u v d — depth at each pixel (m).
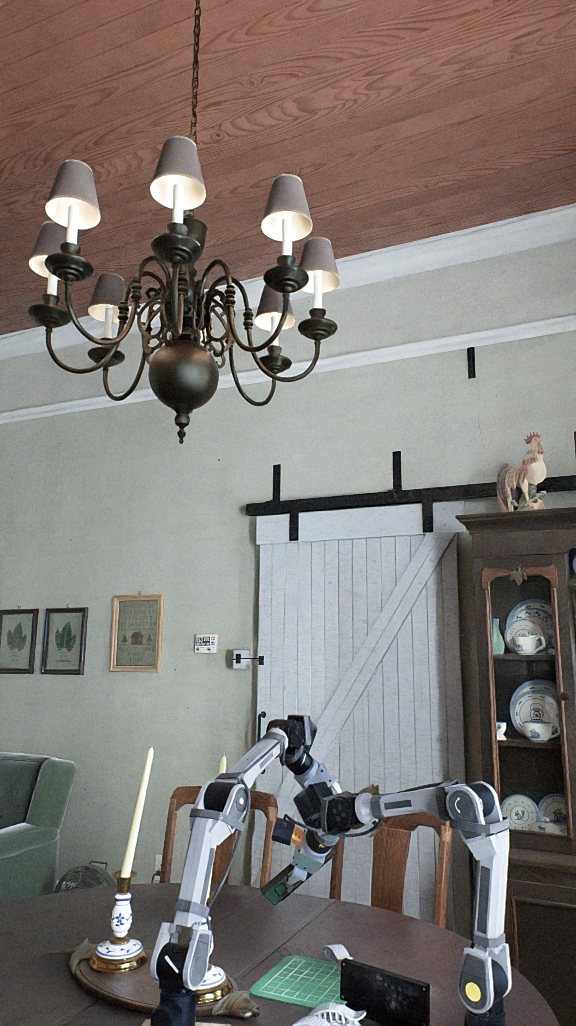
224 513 3.836
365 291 3.736
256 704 3.555
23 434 4.548
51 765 3.651
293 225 1.832
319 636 3.418
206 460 3.946
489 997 1.199
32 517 4.387
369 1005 1.409
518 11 2.332
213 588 3.777
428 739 3.125
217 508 3.859
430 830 3.054
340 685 3.311
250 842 3.436
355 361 3.664
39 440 4.482
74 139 2.911
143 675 3.854
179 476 4.000
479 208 3.321
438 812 1.323
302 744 1.748
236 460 3.867
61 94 2.688
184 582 3.857
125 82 2.624
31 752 4.060
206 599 3.782
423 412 3.482
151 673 3.836
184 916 1.324
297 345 3.844
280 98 2.687
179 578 3.875
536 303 3.355
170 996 1.273
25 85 2.647
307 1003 1.459
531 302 3.366
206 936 1.315
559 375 3.250
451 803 1.289
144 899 2.076
